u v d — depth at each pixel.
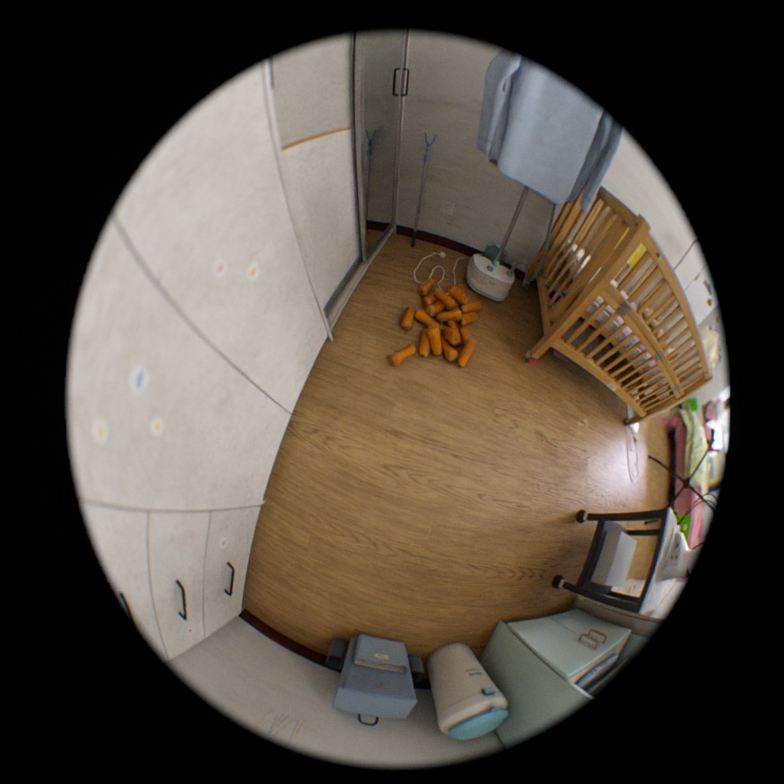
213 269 0.256
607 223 0.315
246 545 0.568
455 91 0.291
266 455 0.665
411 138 0.635
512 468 0.832
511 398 0.938
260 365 0.526
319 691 0.269
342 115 0.302
